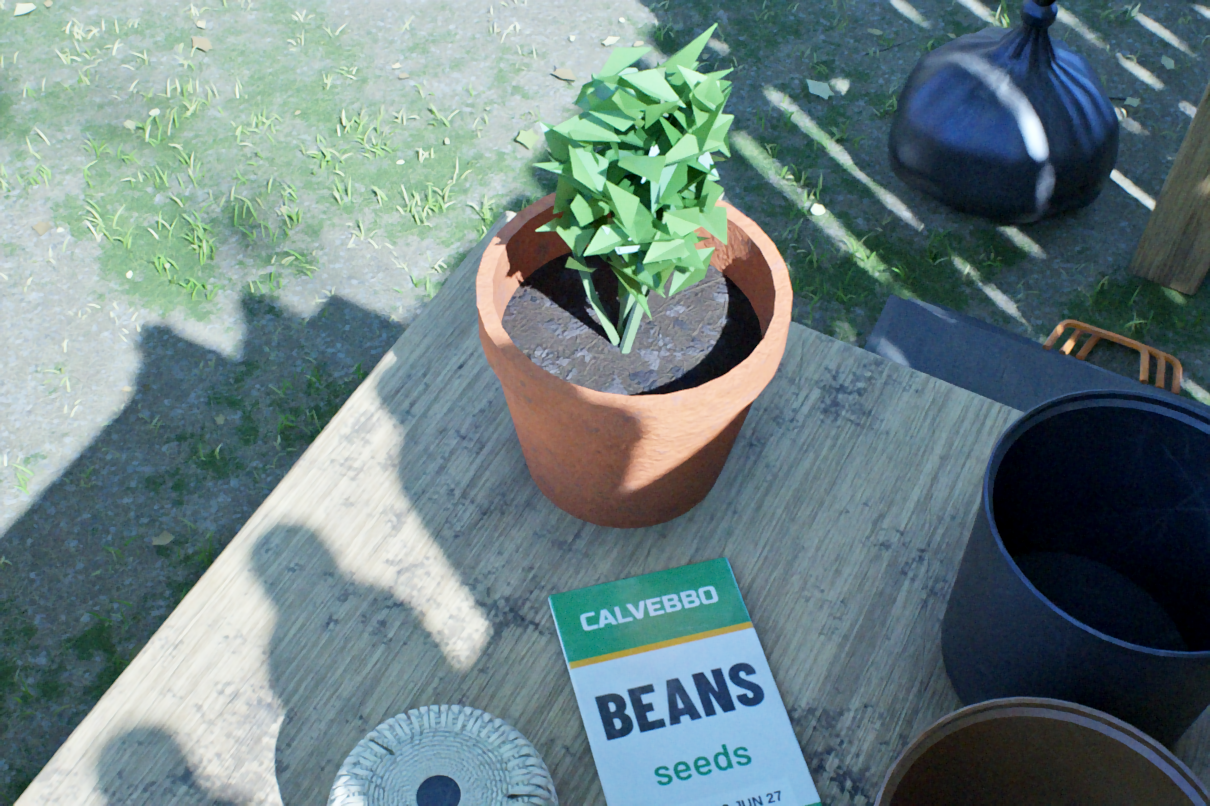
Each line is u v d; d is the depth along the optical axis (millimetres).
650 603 579
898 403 652
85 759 535
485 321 542
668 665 562
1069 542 594
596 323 580
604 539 602
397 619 576
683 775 533
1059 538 593
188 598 579
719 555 599
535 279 594
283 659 563
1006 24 2234
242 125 2014
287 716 548
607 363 567
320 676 559
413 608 579
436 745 464
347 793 454
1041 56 1845
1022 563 596
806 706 557
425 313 678
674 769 535
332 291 1840
